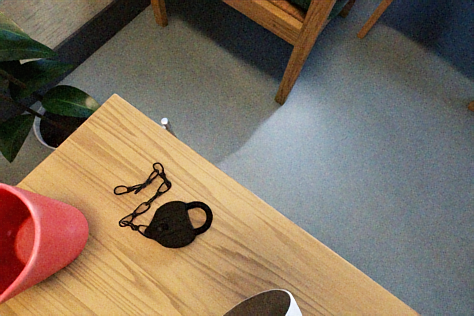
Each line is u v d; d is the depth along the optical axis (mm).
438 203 879
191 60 937
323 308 270
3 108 756
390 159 908
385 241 821
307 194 838
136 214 268
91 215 271
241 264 273
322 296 273
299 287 273
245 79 938
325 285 276
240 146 861
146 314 251
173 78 908
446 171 918
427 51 1071
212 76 927
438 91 1017
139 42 936
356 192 859
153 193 285
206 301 260
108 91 867
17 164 769
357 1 1111
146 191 284
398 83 1009
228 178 299
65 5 737
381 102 974
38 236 176
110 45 919
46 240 183
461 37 1112
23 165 770
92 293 251
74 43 818
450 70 1054
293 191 836
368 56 1032
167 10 990
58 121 660
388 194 869
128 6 908
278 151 871
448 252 834
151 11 981
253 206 292
